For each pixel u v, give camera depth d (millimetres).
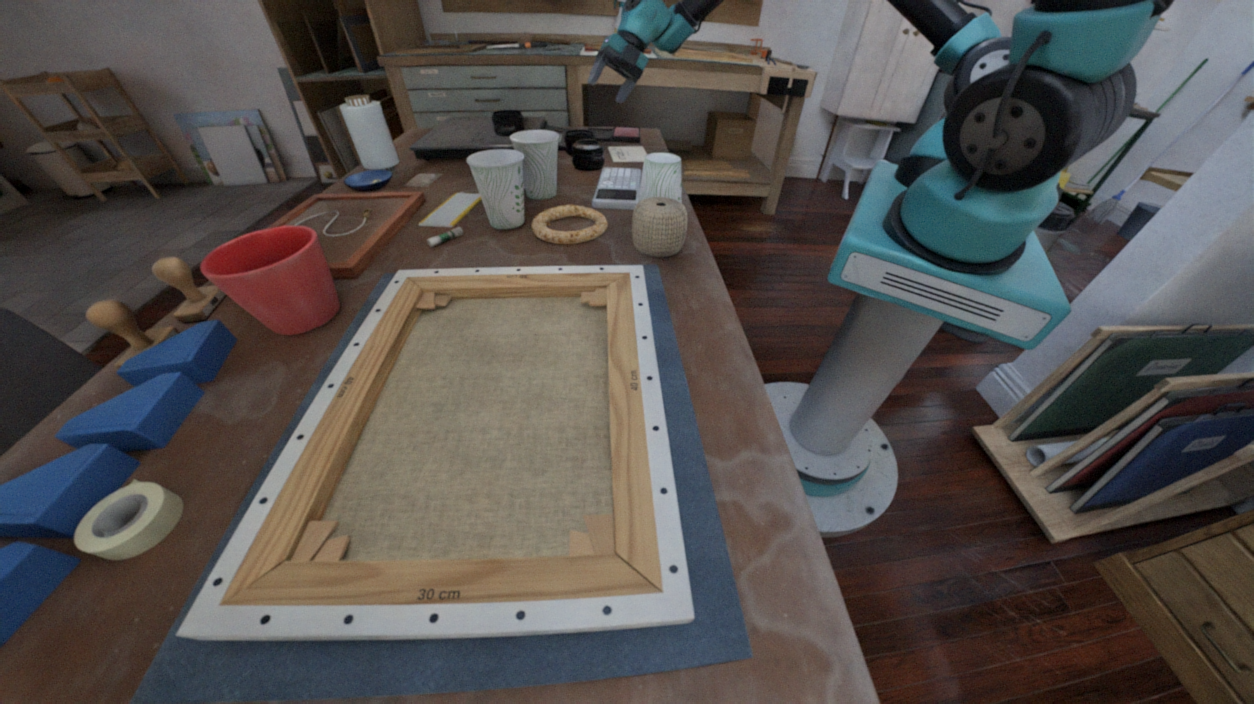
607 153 912
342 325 426
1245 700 652
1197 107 2465
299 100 2296
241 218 2161
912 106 2489
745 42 2385
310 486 265
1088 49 272
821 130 2840
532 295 470
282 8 1638
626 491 283
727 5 2215
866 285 538
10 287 1570
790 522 294
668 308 474
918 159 670
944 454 1218
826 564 271
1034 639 827
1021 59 298
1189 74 2482
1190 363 1016
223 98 2253
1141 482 959
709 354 426
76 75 1855
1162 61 2543
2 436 409
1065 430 1192
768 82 1835
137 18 1891
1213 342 958
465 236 586
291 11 1693
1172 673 766
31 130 2180
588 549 259
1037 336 464
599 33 2285
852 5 2208
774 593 255
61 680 182
